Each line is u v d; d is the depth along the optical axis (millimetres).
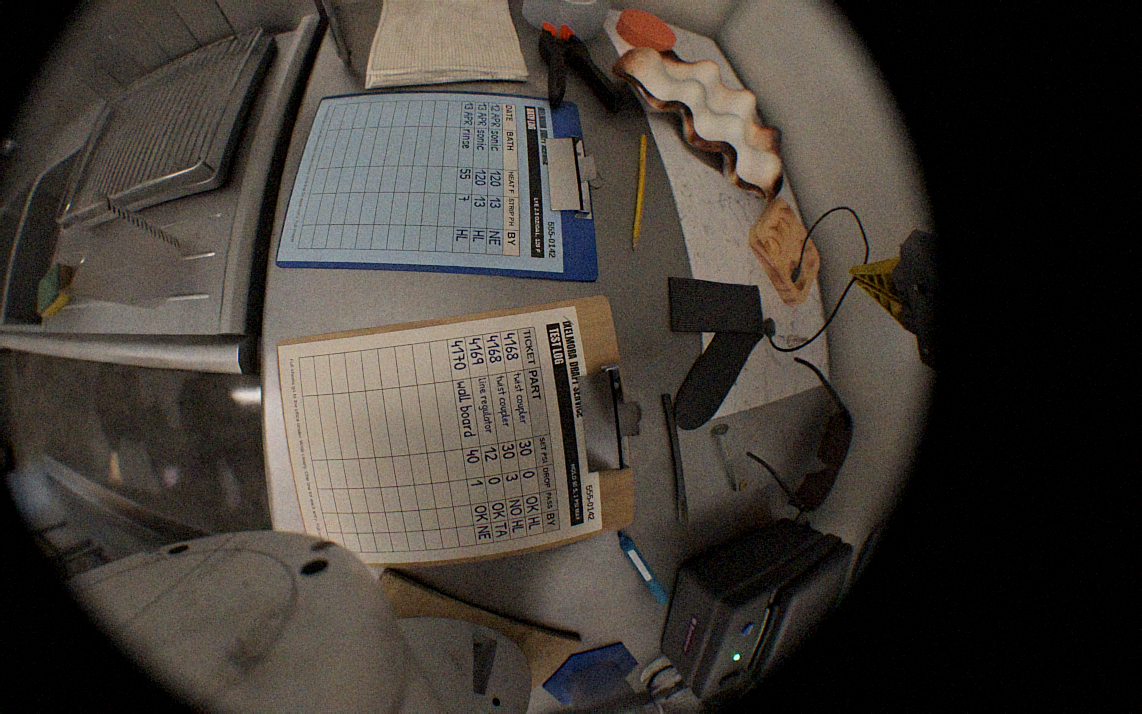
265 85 340
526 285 276
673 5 332
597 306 269
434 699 55
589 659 194
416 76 314
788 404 250
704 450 245
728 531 225
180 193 292
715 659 117
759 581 146
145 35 260
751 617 122
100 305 280
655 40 313
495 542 230
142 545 933
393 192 290
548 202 288
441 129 304
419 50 321
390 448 247
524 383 257
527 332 265
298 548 94
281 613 54
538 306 269
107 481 993
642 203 287
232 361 248
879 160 151
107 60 260
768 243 263
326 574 75
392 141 302
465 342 264
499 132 303
